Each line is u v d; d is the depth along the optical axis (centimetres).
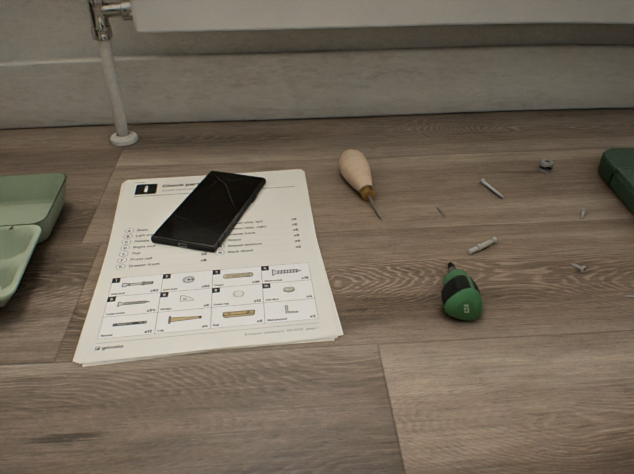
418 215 65.1
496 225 63.4
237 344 48.9
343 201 67.7
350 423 42.7
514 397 44.5
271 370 46.9
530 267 57.4
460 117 86.6
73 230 63.3
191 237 60.1
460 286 50.3
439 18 71.5
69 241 61.7
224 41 81.0
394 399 44.4
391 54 81.9
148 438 41.9
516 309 52.5
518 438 41.6
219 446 41.3
